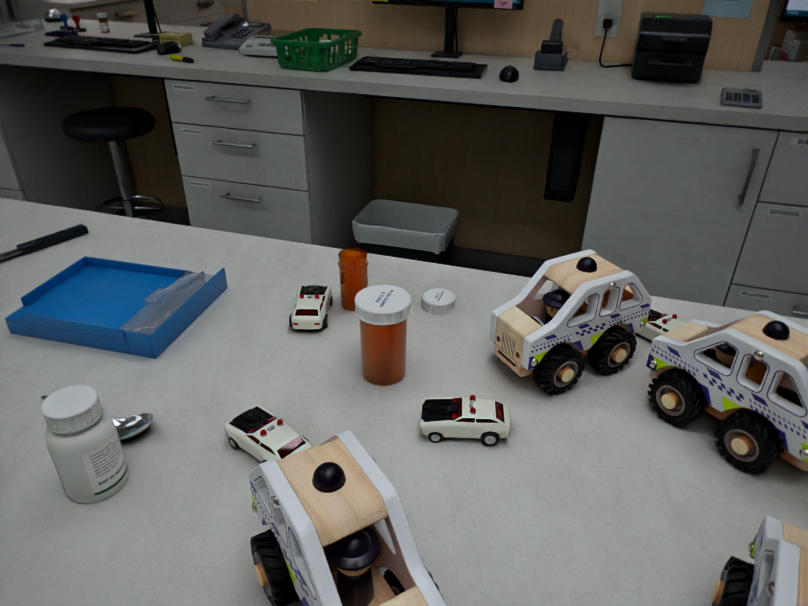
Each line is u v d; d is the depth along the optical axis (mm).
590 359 657
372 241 2328
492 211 2660
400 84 1862
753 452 542
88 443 484
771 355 507
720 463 558
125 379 651
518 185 2569
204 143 2166
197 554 472
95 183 2914
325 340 716
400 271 860
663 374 602
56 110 2639
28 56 2197
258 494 430
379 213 2526
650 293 1953
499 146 2512
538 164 2501
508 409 587
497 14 2227
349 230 2579
